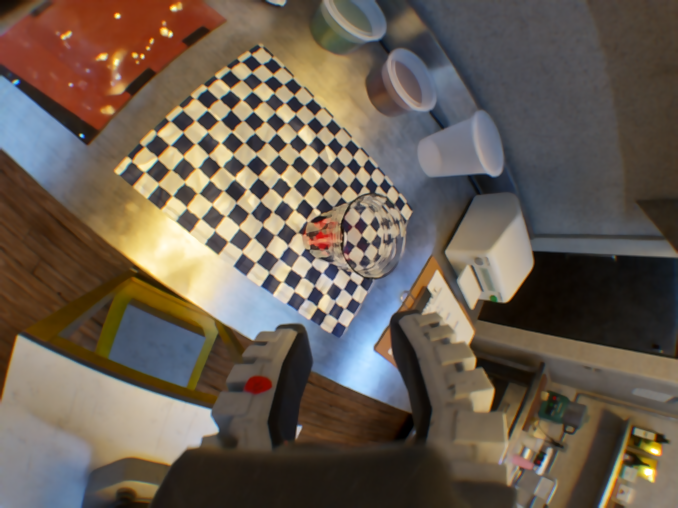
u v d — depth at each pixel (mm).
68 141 193
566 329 1343
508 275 500
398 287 480
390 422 1843
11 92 142
